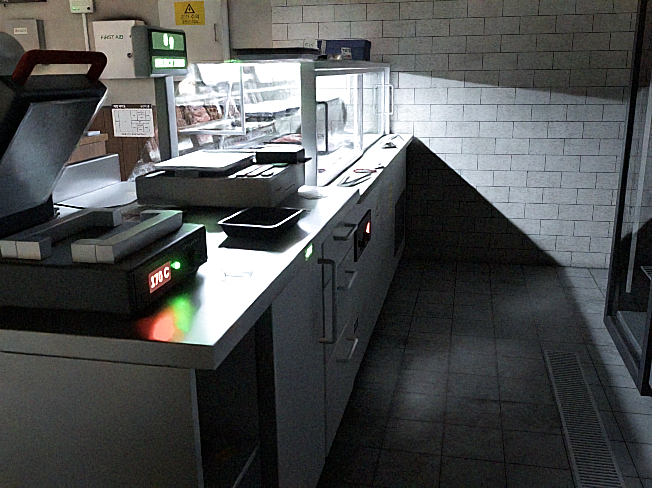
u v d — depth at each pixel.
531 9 3.671
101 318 1.019
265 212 1.645
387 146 3.289
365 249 2.533
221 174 1.790
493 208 4.017
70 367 0.975
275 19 3.997
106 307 0.992
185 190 1.763
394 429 2.245
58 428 1.012
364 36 3.909
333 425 1.931
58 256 1.042
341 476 1.991
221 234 1.525
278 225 1.460
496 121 3.875
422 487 1.934
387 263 3.284
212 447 1.323
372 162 2.841
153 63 1.774
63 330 0.974
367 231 2.481
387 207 3.180
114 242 1.004
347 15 3.898
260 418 1.343
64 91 1.060
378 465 2.043
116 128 4.424
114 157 2.223
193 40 4.033
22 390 1.007
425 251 4.185
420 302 3.446
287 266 1.278
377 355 2.822
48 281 1.002
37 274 1.003
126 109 4.370
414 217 4.141
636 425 2.246
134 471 1.002
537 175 3.907
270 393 1.309
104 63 1.144
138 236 1.066
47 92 1.018
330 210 1.763
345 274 2.017
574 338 2.965
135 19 4.192
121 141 4.446
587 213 3.902
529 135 3.855
